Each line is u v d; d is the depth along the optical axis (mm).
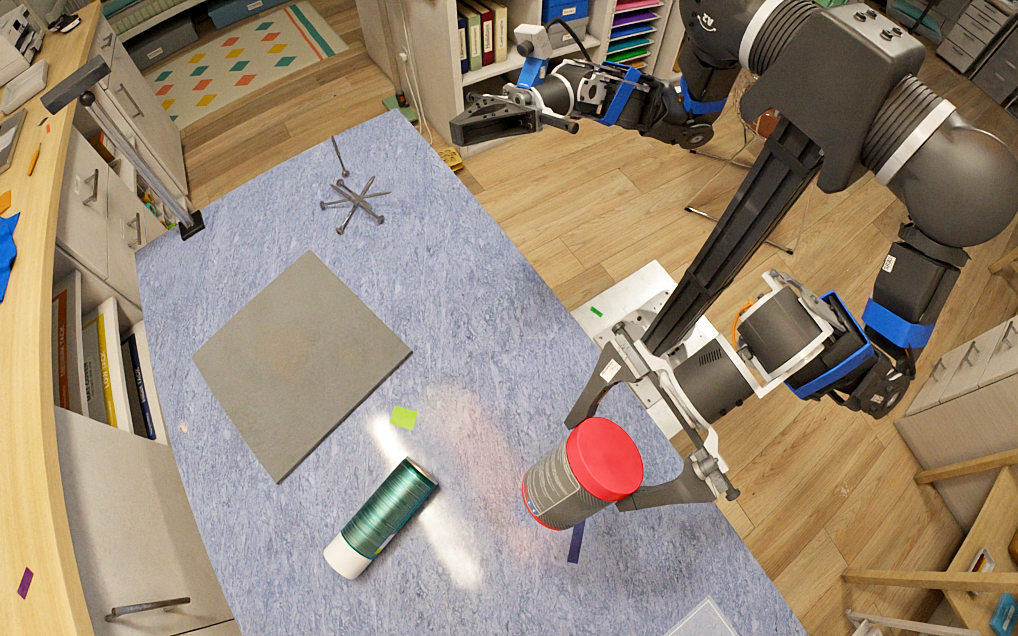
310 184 879
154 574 548
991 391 912
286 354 697
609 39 1743
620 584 558
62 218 699
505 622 538
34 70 921
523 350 714
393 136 939
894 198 1852
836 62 287
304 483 619
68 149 792
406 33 1574
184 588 598
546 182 1797
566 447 362
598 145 1905
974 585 640
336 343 706
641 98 520
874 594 1070
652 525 594
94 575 429
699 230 1699
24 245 592
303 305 737
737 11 347
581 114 528
